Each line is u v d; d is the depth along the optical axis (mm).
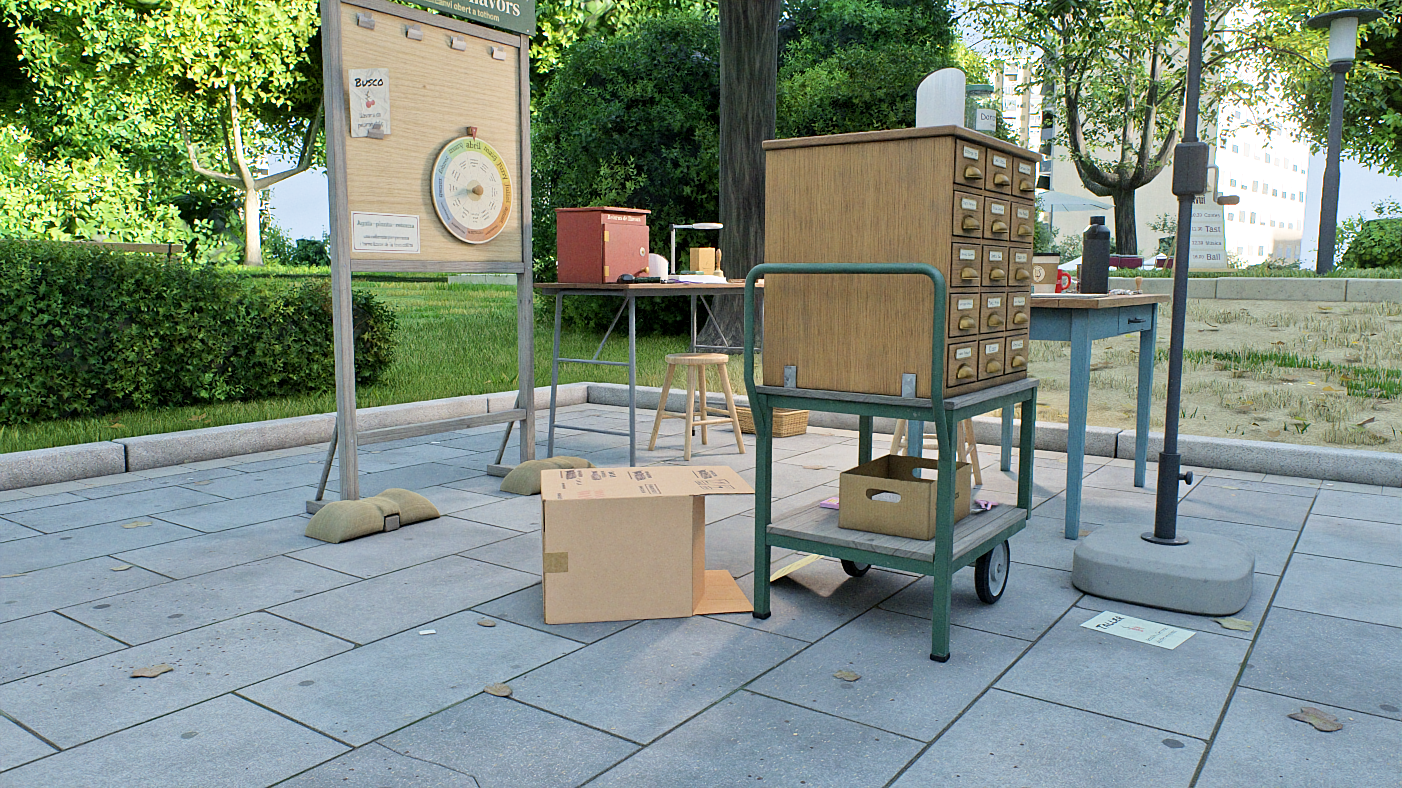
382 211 3282
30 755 1679
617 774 1625
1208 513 3444
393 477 3985
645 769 1642
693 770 1639
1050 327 3064
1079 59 18082
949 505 2060
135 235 27111
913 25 10805
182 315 4898
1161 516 2582
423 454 4497
